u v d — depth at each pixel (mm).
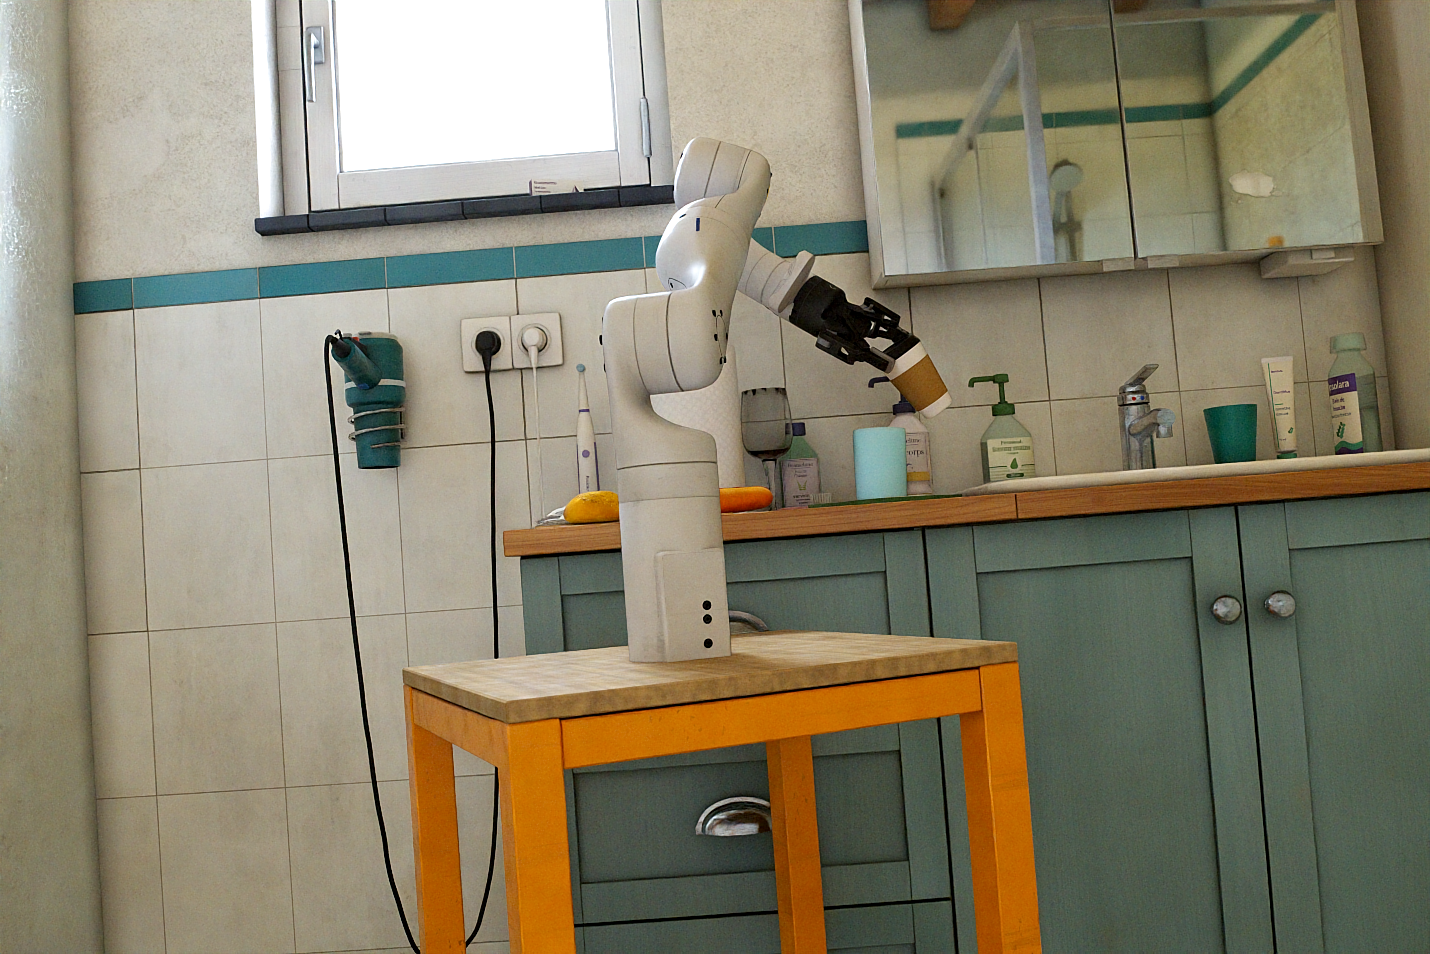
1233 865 1451
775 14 2000
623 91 2108
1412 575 1477
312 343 1970
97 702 1940
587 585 1482
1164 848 1462
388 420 1861
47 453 1870
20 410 1804
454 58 2138
